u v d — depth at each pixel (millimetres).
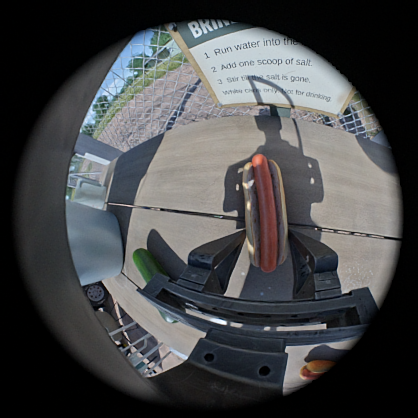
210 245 96
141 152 278
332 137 93
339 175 94
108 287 337
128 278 259
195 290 65
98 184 297
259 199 120
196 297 60
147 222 229
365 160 60
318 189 113
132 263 246
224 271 105
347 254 80
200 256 80
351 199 83
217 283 84
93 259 166
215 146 184
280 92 81
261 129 153
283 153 138
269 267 102
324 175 108
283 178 138
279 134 140
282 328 104
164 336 194
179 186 203
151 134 1462
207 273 74
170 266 196
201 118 1094
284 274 125
